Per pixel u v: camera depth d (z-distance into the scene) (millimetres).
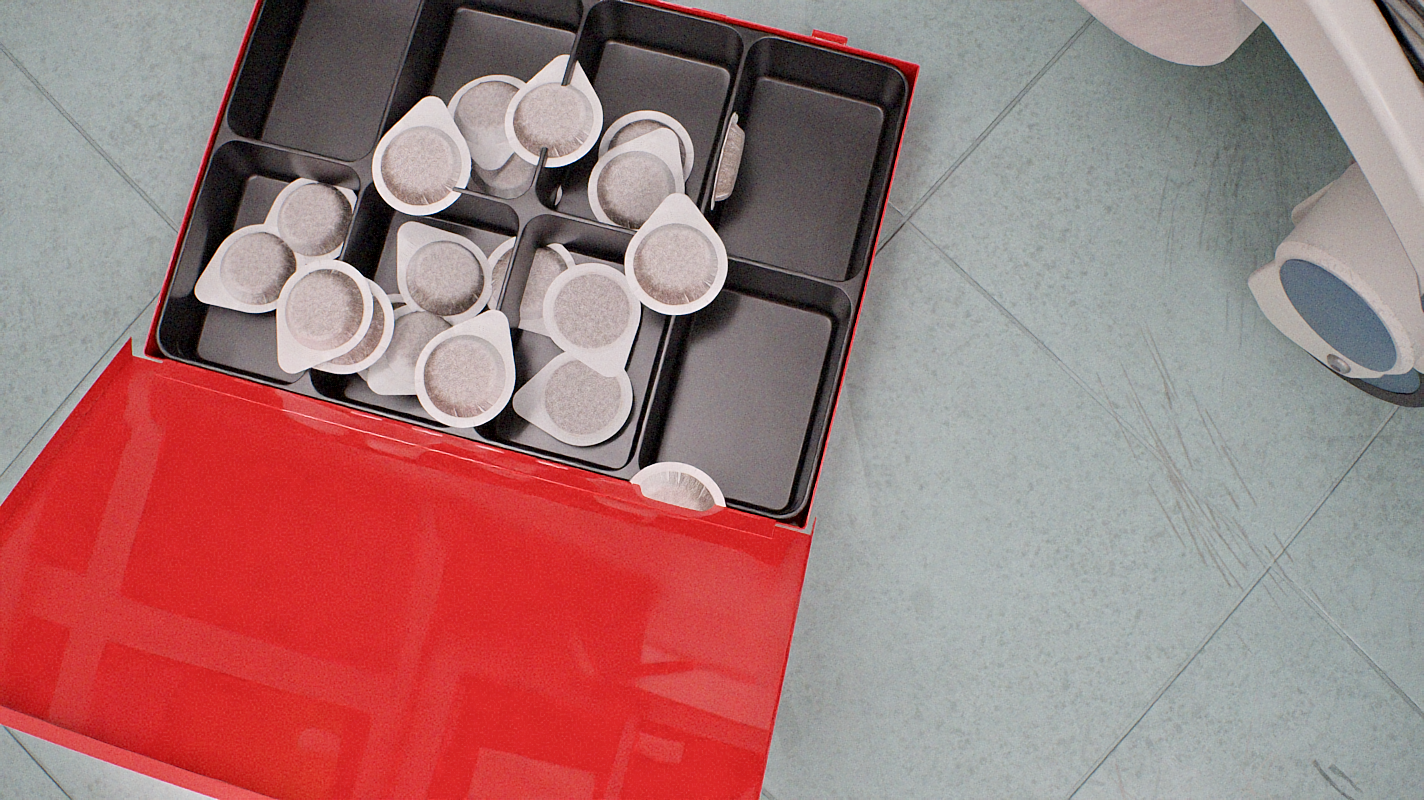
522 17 966
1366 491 941
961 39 969
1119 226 957
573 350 929
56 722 667
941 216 958
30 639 701
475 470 854
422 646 750
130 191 961
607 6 922
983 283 954
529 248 920
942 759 927
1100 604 935
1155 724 928
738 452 934
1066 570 937
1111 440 945
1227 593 935
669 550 834
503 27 967
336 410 870
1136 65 967
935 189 961
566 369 930
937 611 935
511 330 926
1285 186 960
